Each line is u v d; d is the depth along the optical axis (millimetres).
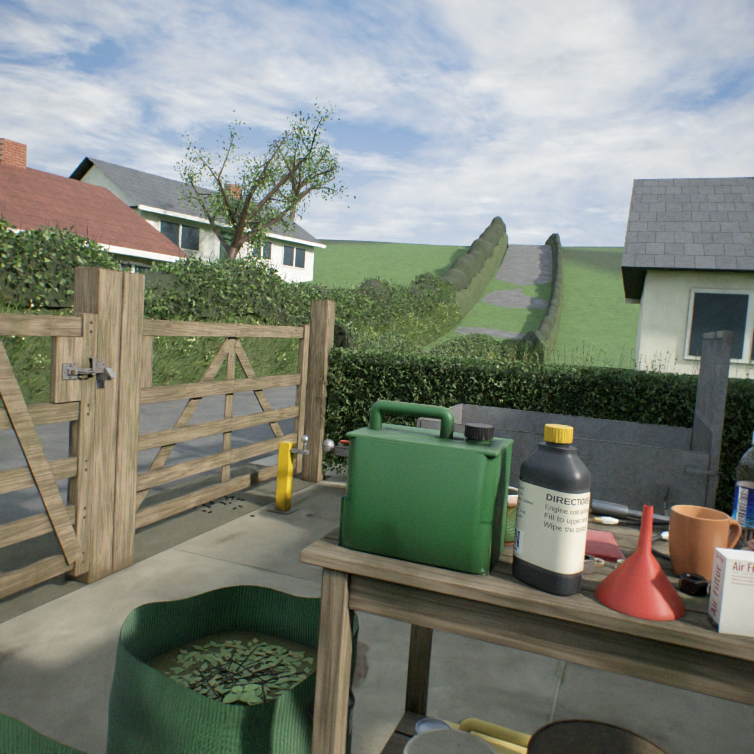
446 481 980
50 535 3149
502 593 913
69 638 2187
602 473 2758
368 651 2233
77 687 1909
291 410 4339
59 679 1943
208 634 1609
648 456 2689
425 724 1300
